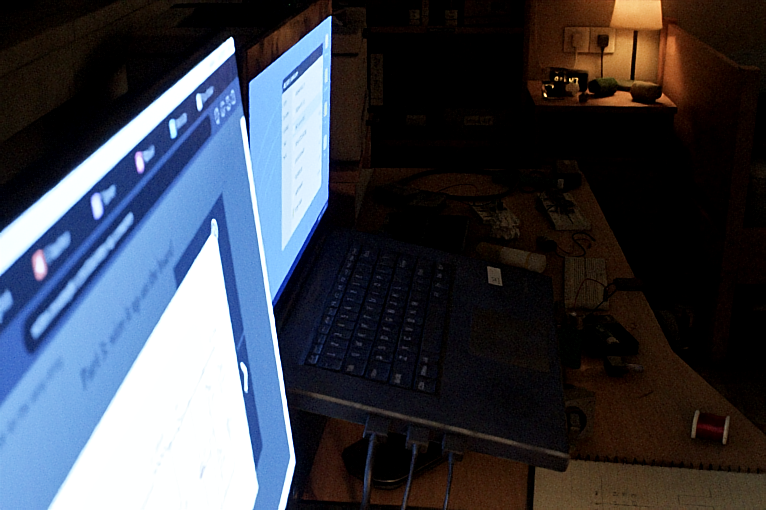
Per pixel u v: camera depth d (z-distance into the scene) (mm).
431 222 1581
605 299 1249
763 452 972
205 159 556
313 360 804
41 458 313
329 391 769
